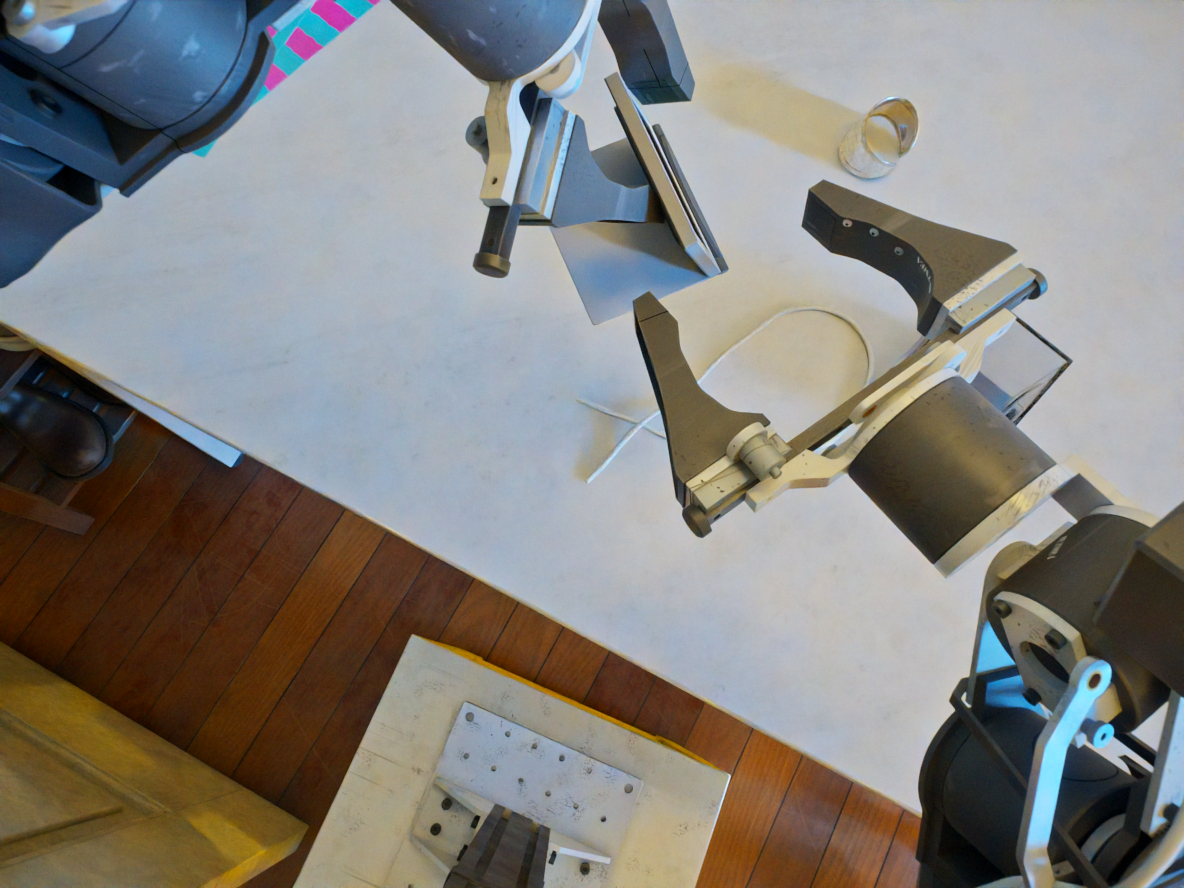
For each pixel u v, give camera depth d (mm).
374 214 636
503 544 553
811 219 364
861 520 563
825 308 611
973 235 333
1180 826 217
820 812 1240
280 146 656
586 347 602
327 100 671
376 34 695
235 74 233
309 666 1298
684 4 711
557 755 817
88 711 1192
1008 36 705
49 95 226
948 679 529
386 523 557
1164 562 181
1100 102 683
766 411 588
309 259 623
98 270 617
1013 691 307
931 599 546
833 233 356
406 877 779
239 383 588
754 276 624
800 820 1236
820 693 525
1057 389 597
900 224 339
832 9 712
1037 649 273
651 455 576
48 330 600
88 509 1375
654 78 349
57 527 1364
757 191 649
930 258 330
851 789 1251
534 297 615
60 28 181
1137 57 700
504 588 543
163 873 839
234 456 1375
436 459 572
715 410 309
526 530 557
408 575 1347
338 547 1361
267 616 1322
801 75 688
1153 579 186
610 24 336
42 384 1447
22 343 1057
